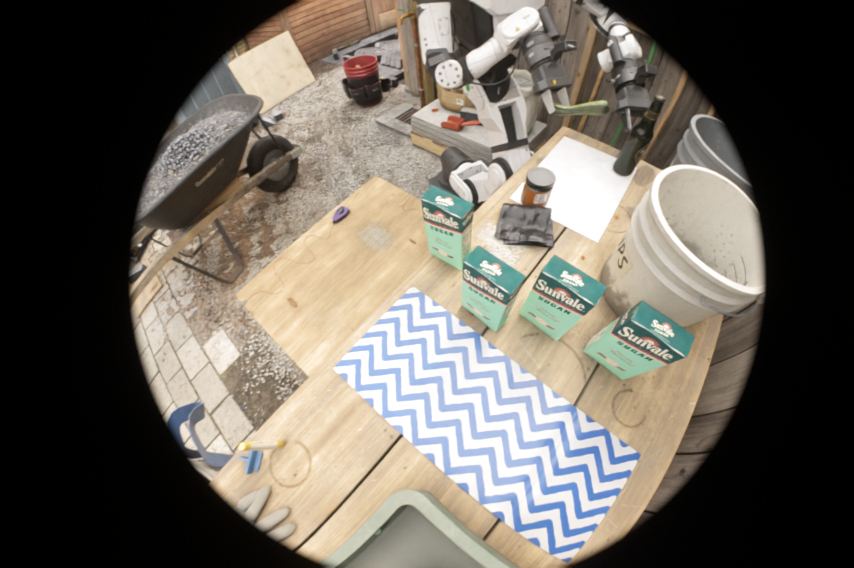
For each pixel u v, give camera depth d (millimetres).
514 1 646
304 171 2013
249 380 1271
